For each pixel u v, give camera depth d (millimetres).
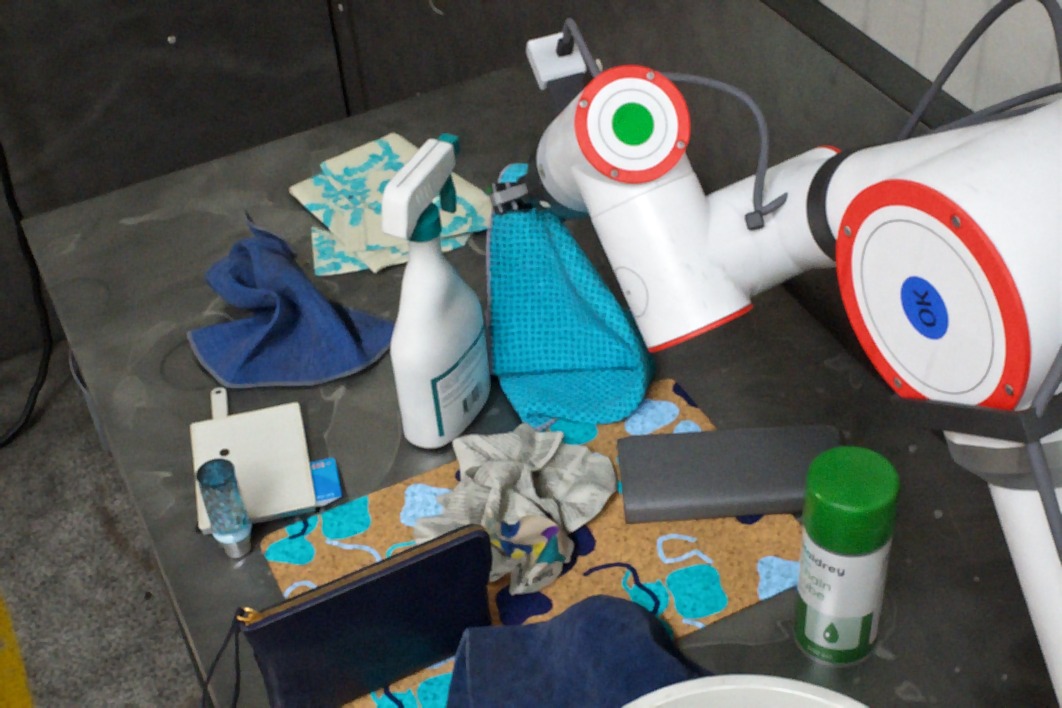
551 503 1234
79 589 2428
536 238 1332
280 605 1041
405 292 1251
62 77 2582
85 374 1442
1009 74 1066
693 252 1008
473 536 1078
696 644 1156
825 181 972
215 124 2770
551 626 1134
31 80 2560
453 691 1130
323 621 1055
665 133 1001
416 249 1226
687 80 1047
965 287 617
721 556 1216
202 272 1549
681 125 1004
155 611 2383
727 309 1012
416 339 1255
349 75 2783
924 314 648
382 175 1643
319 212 1605
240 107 2772
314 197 1625
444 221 1571
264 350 1431
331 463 1316
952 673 1120
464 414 1331
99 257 1581
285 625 1041
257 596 1221
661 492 1239
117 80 2631
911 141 920
